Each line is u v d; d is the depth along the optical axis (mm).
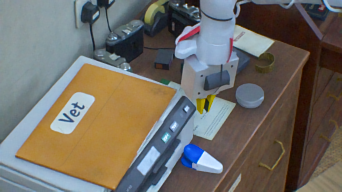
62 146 1934
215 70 1886
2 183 1964
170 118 2039
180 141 2094
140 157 1949
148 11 2447
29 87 2184
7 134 2167
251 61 2393
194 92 1900
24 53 2107
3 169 1927
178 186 2066
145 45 2440
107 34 2466
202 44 1836
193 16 2370
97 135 1959
